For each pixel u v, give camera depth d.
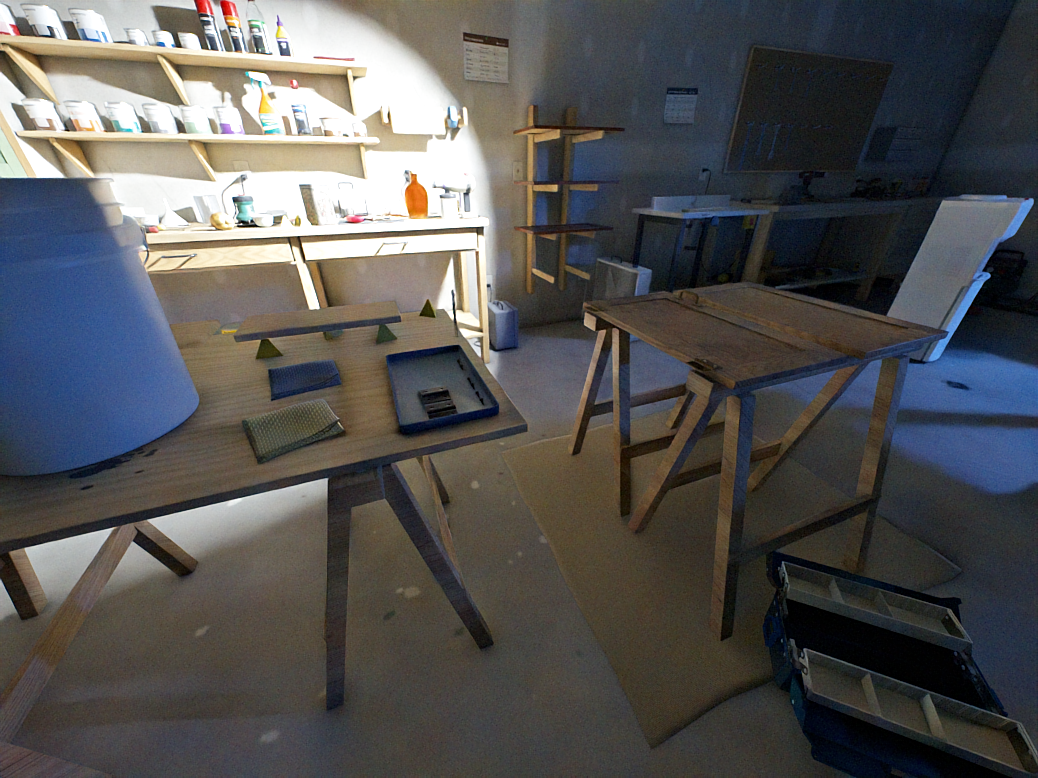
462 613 0.907
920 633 0.902
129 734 0.863
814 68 3.015
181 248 1.723
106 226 0.518
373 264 2.562
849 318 1.090
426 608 1.108
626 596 1.132
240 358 0.883
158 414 0.603
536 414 2.010
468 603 0.897
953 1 3.213
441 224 2.044
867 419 1.936
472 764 0.812
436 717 0.884
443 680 0.949
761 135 3.086
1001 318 3.249
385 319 0.924
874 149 3.581
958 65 3.545
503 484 1.553
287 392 0.730
